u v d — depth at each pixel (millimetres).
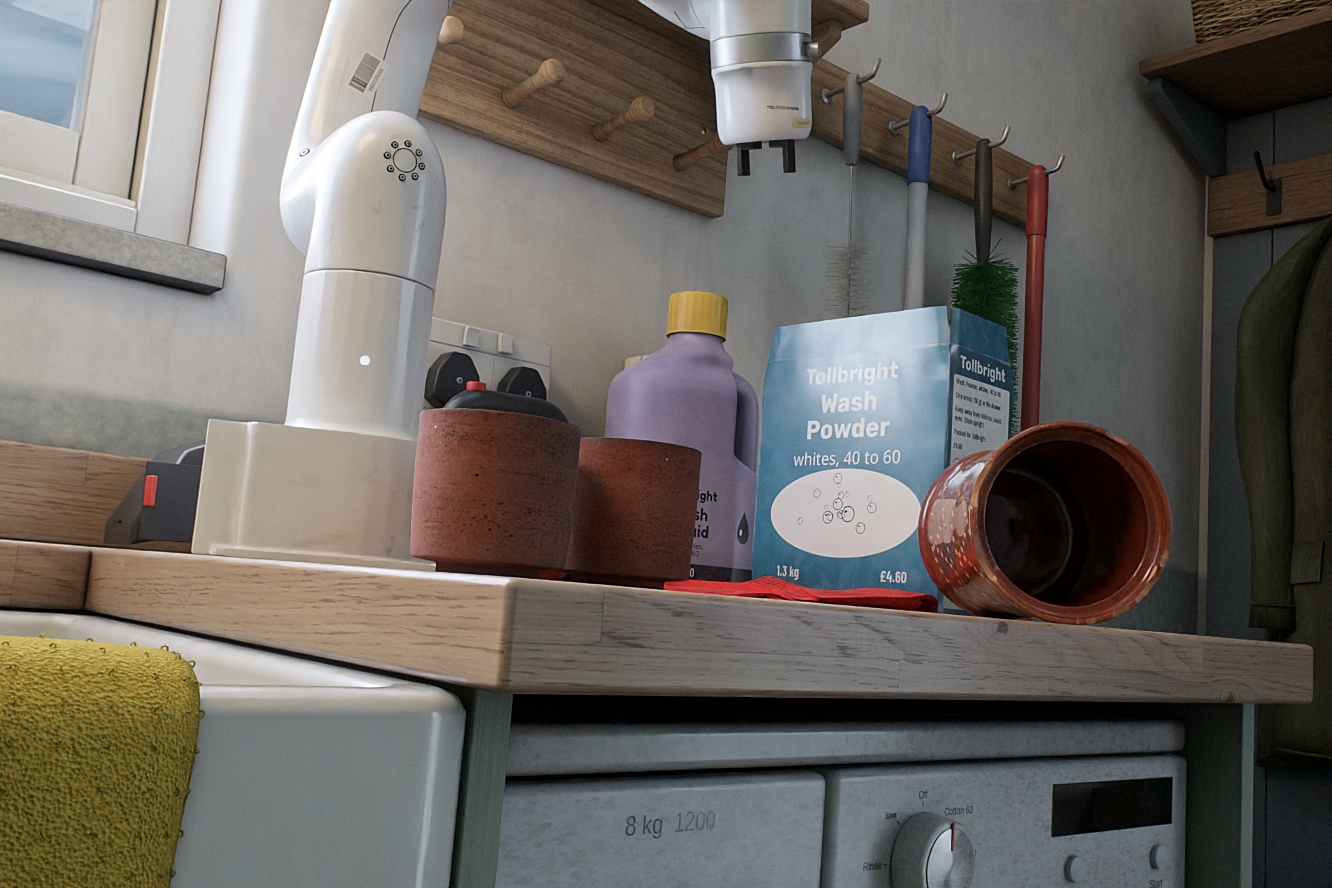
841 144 1490
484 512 589
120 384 947
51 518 893
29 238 897
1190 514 2029
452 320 1140
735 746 597
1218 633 1980
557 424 608
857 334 1020
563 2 1220
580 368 1233
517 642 429
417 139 755
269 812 389
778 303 1423
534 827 517
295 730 396
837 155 1504
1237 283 2043
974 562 790
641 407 1124
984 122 1709
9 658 342
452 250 1145
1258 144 2051
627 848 549
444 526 592
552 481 605
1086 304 1855
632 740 556
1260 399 1833
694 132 1325
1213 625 1988
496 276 1174
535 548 597
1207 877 863
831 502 1010
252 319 1017
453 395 1068
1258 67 1898
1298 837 1845
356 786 409
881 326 1004
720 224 1370
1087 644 664
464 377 1076
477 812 461
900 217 1577
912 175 1491
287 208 829
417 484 611
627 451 661
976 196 1578
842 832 640
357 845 408
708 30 979
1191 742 886
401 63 893
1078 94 1873
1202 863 867
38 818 336
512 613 429
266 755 390
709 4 945
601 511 658
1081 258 1853
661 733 568
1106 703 939
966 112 1683
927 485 949
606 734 548
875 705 790
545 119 1198
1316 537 1817
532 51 1193
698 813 576
